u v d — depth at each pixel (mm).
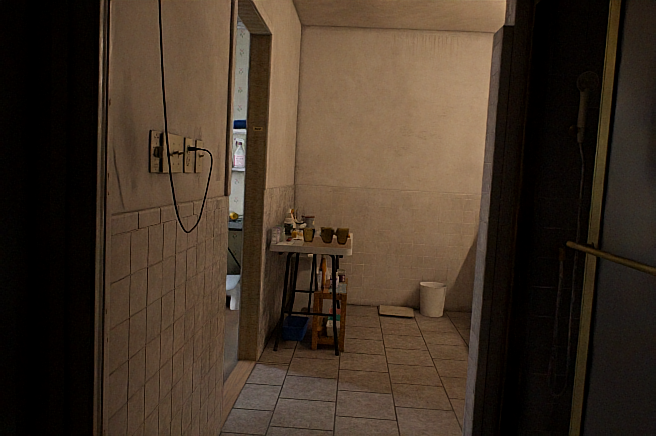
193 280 1825
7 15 1017
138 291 1353
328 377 3077
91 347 1111
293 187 4683
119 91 1202
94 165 1079
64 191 1070
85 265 1092
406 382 3064
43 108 1070
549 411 1934
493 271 1904
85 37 1053
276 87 3469
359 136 4720
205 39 1838
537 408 1936
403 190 4734
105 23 1075
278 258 3966
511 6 1876
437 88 4648
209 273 2031
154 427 1523
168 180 1552
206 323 2027
